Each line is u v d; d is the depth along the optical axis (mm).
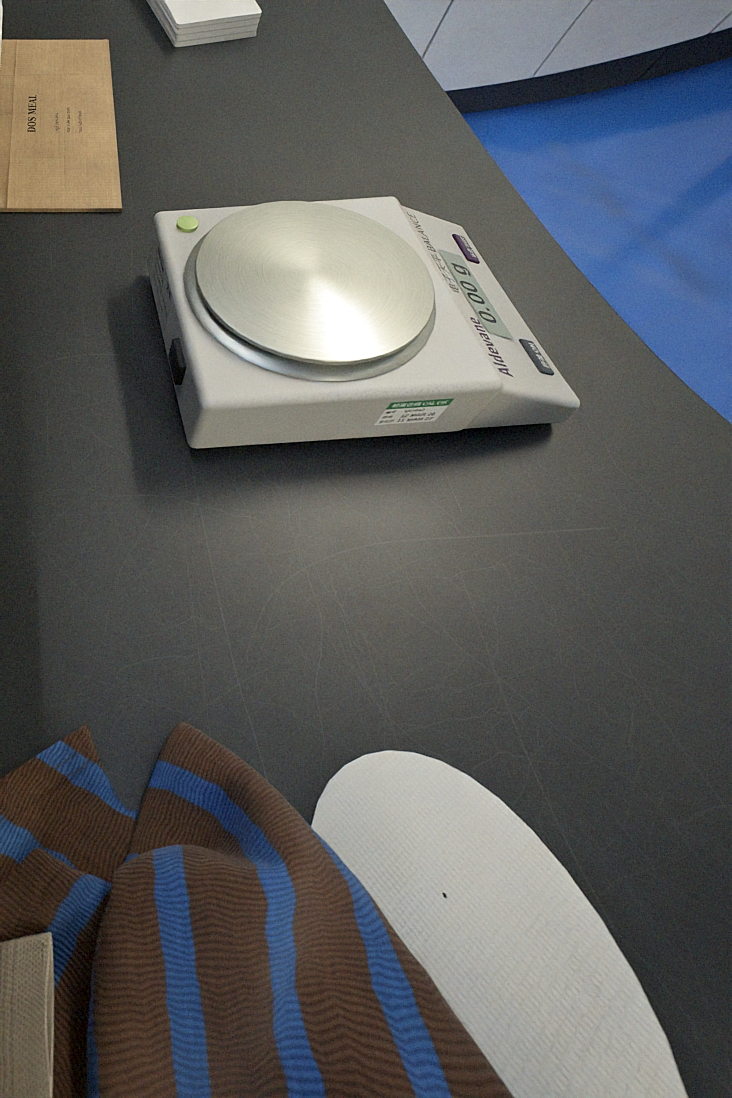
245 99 698
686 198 1890
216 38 759
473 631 388
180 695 367
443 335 432
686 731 365
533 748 355
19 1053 277
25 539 419
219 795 326
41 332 519
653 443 459
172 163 639
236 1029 271
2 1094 276
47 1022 280
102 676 373
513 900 322
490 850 331
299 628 388
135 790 342
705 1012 315
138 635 385
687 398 479
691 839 342
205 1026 269
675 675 379
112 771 347
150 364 500
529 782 347
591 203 1904
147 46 758
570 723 363
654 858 336
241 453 455
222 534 421
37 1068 271
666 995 316
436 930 315
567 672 376
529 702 367
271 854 295
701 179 1925
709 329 1641
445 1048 281
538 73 2033
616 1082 302
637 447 457
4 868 321
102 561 411
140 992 270
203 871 288
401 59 734
